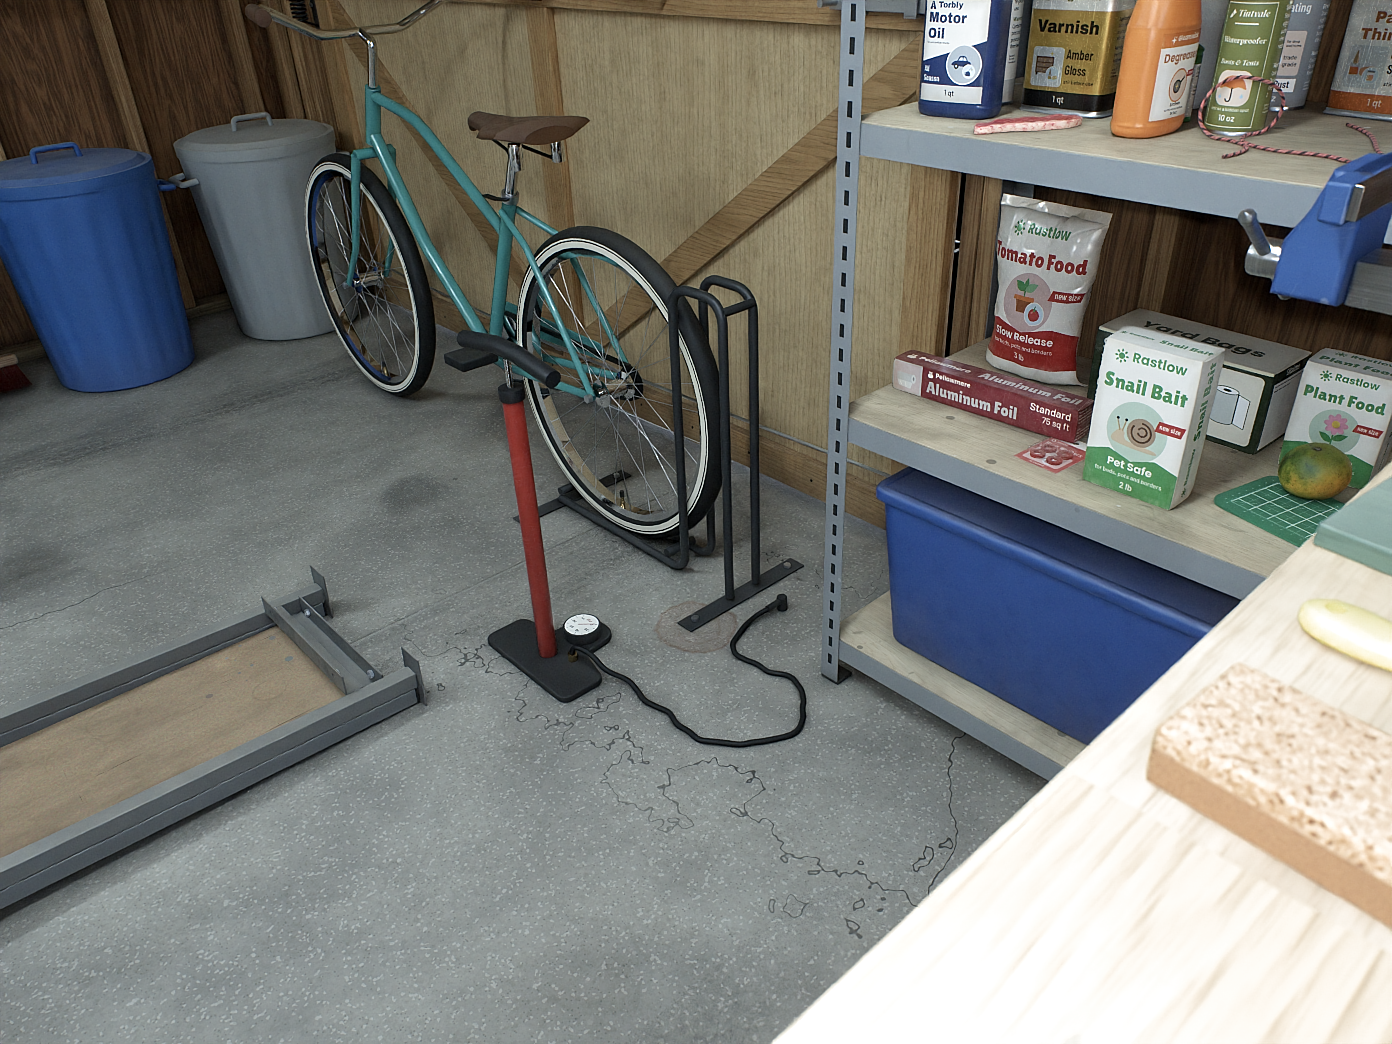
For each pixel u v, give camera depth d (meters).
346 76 3.314
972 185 1.794
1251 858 0.377
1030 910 0.340
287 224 3.239
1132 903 0.341
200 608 2.122
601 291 2.731
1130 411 1.288
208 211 3.222
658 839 1.554
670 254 2.436
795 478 2.392
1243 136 1.170
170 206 3.567
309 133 3.217
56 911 1.484
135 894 1.504
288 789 1.673
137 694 1.843
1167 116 1.191
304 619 2.014
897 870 1.487
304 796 1.658
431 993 1.348
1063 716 1.553
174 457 2.724
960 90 1.319
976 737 1.626
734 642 1.942
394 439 2.764
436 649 1.974
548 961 1.382
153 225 3.037
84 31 3.224
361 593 2.146
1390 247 1.444
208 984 1.372
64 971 1.398
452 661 1.940
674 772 1.671
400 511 2.432
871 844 1.530
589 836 1.564
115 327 3.024
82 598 2.170
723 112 2.164
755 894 1.461
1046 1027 0.306
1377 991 0.311
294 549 2.305
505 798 1.637
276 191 3.175
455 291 2.508
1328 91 1.429
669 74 2.240
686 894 1.466
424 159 3.161
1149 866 0.354
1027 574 1.479
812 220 2.093
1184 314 1.695
